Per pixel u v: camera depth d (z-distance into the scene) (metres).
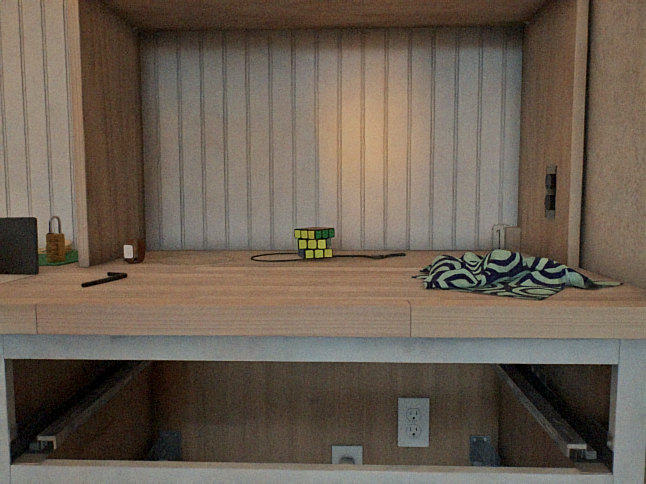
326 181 1.303
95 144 1.062
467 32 1.260
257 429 1.355
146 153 1.314
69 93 1.310
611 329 0.678
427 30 1.263
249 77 1.291
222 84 1.292
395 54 1.271
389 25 1.243
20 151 1.325
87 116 1.029
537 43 1.159
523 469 0.736
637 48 0.816
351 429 1.346
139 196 1.289
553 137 1.070
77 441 0.983
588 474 0.723
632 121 0.830
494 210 1.293
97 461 0.761
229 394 1.350
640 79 0.808
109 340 0.731
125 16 1.173
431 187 1.296
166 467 0.744
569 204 0.993
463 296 0.744
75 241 1.341
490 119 1.275
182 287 0.819
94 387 1.002
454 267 0.843
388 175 1.296
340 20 1.205
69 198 1.331
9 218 0.928
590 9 0.973
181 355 0.729
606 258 0.913
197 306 0.696
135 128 1.265
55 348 0.735
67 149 1.320
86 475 0.749
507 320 0.682
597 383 0.810
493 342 0.711
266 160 1.304
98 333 0.705
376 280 0.876
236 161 1.307
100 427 1.076
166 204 1.323
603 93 0.924
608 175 0.906
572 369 0.899
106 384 0.981
